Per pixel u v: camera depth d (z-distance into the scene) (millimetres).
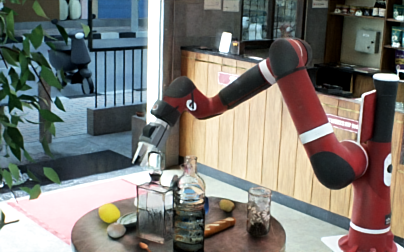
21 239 4310
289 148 5084
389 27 6754
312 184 4967
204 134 5802
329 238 2302
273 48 2039
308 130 1996
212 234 2084
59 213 4789
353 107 4579
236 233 2102
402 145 4335
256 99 5268
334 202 4835
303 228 4778
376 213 2144
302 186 5045
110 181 5564
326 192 4877
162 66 5702
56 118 1396
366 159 2111
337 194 4803
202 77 5712
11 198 5043
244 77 2242
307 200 5023
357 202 2178
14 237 4334
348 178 2012
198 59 5707
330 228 4805
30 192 1295
